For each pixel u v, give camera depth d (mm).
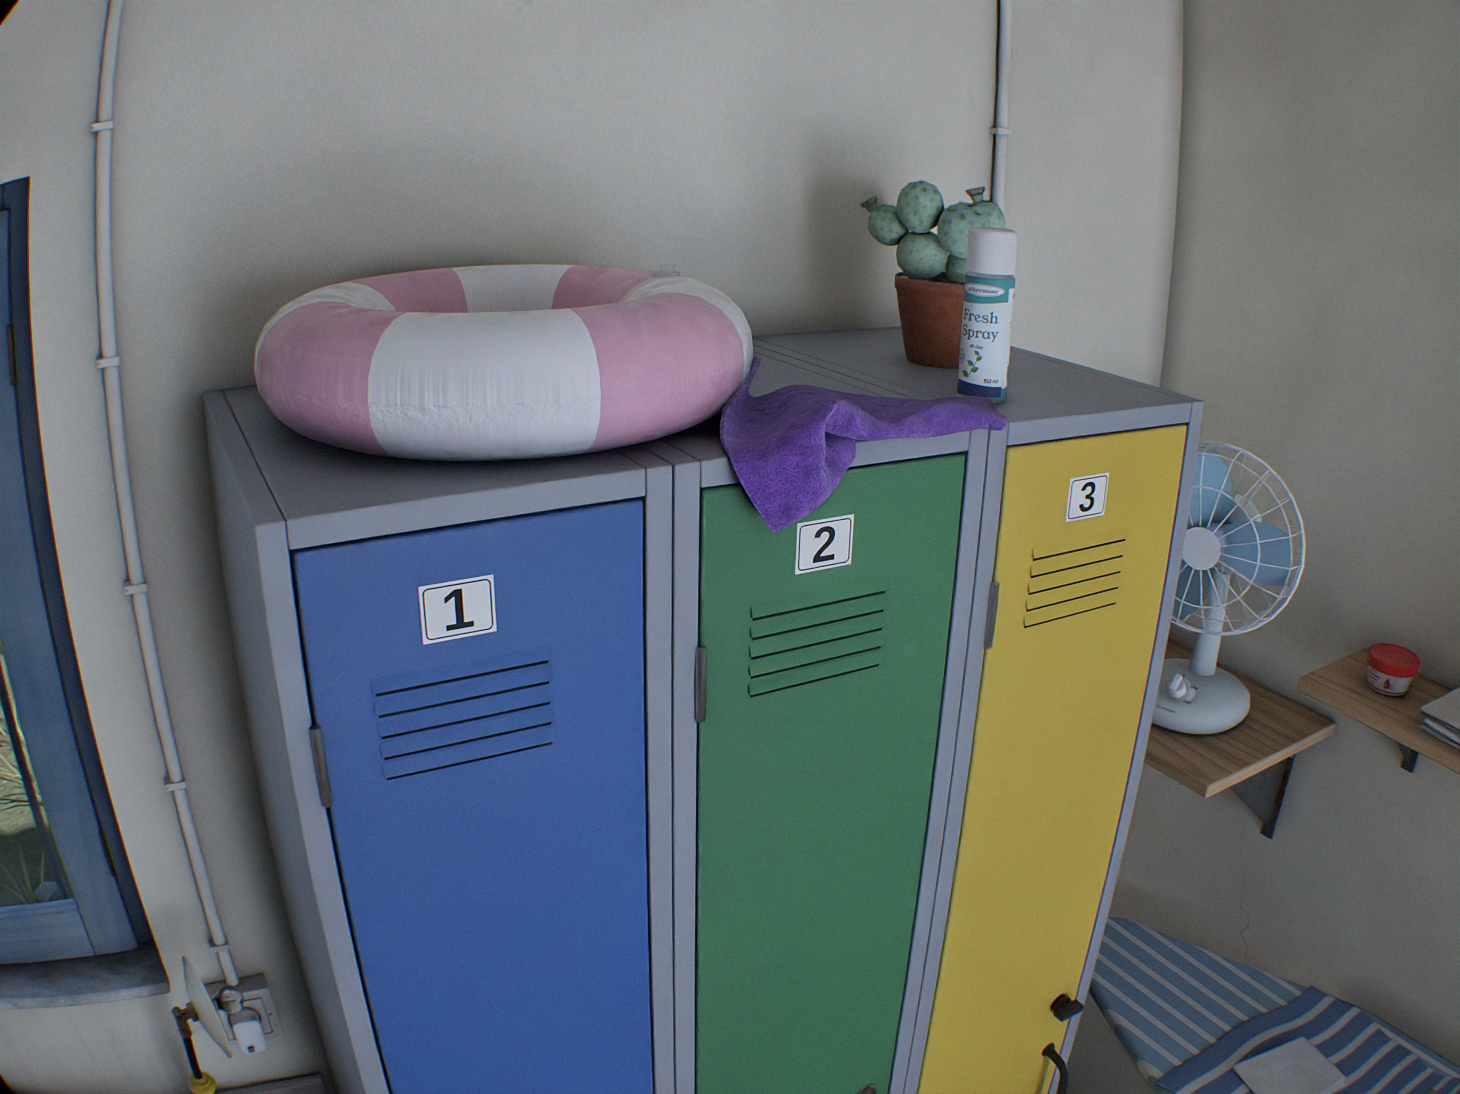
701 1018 971
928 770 1007
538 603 761
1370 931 1387
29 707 1016
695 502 797
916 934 1081
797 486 791
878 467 868
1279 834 1537
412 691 734
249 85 914
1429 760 1290
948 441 894
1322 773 1458
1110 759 1147
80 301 899
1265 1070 1264
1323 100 1268
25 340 937
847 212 1274
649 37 1090
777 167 1212
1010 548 967
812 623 880
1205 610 1471
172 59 866
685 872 903
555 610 769
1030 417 940
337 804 732
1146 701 1146
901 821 1012
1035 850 1133
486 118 1040
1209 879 1669
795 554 854
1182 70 1465
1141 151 1471
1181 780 1325
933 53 1259
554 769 809
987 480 928
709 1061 997
